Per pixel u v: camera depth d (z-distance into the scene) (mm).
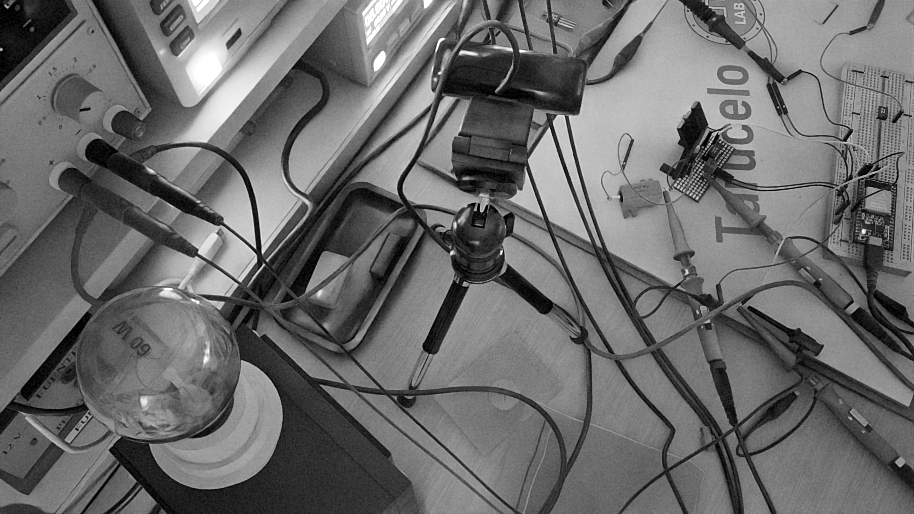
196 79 466
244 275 590
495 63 484
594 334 594
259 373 397
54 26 390
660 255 611
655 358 584
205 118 482
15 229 420
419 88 681
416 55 669
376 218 631
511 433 566
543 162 643
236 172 624
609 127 656
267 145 634
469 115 468
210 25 452
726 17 699
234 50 484
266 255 604
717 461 558
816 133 652
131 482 554
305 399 425
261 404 380
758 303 595
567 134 653
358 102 649
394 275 598
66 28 394
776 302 595
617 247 613
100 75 428
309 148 633
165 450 372
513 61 459
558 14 702
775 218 622
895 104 652
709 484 551
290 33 506
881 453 550
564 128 656
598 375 582
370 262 616
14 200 394
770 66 668
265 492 407
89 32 406
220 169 626
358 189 629
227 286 587
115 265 455
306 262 604
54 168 430
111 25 427
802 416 570
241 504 404
